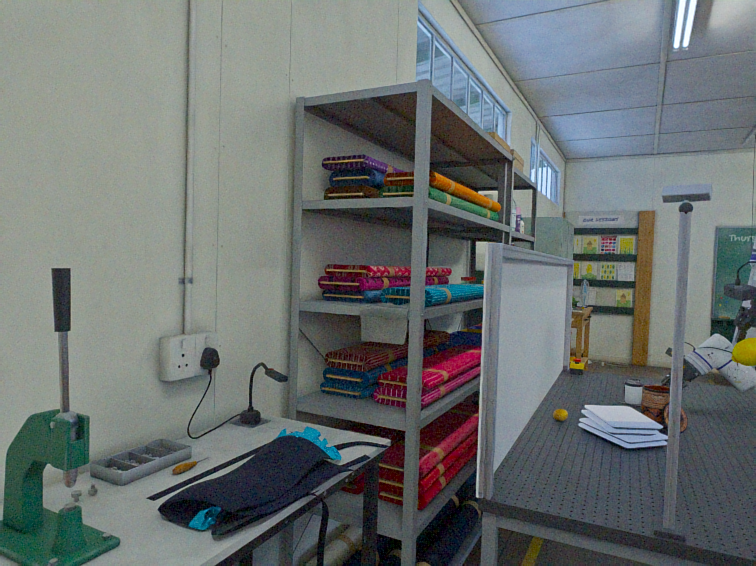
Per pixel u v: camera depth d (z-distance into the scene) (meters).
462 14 3.365
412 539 1.660
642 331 7.353
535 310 1.956
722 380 6.523
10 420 1.064
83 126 1.172
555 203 7.207
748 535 1.129
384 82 2.471
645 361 7.343
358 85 2.255
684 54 3.965
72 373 1.176
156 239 1.361
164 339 1.376
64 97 1.131
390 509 1.826
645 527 1.150
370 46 2.333
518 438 1.727
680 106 5.197
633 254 7.390
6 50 1.026
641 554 1.128
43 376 1.119
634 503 1.268
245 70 1.628
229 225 1.596
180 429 1.461
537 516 1.212
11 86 1.037
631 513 1.214
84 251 1.188
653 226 7.264
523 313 1.727
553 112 5.527
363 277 1.893
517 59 4.160
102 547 0.867
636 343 7.391
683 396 2.394
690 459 1.581
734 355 1.461
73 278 1.168
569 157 7.699
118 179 1.255
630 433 1.661
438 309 1.785
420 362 1.652
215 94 1.521
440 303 1.891
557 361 2.695
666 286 7.264
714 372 7.015
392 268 2.044
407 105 1.861
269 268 1.776
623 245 7.475
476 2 3.286
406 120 2.008
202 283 1.510
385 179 1.847
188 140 1.425
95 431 1.232
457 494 2.593
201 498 0.954
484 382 1.259
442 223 2.413
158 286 1.373
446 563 2.052
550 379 2.464
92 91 1.187
